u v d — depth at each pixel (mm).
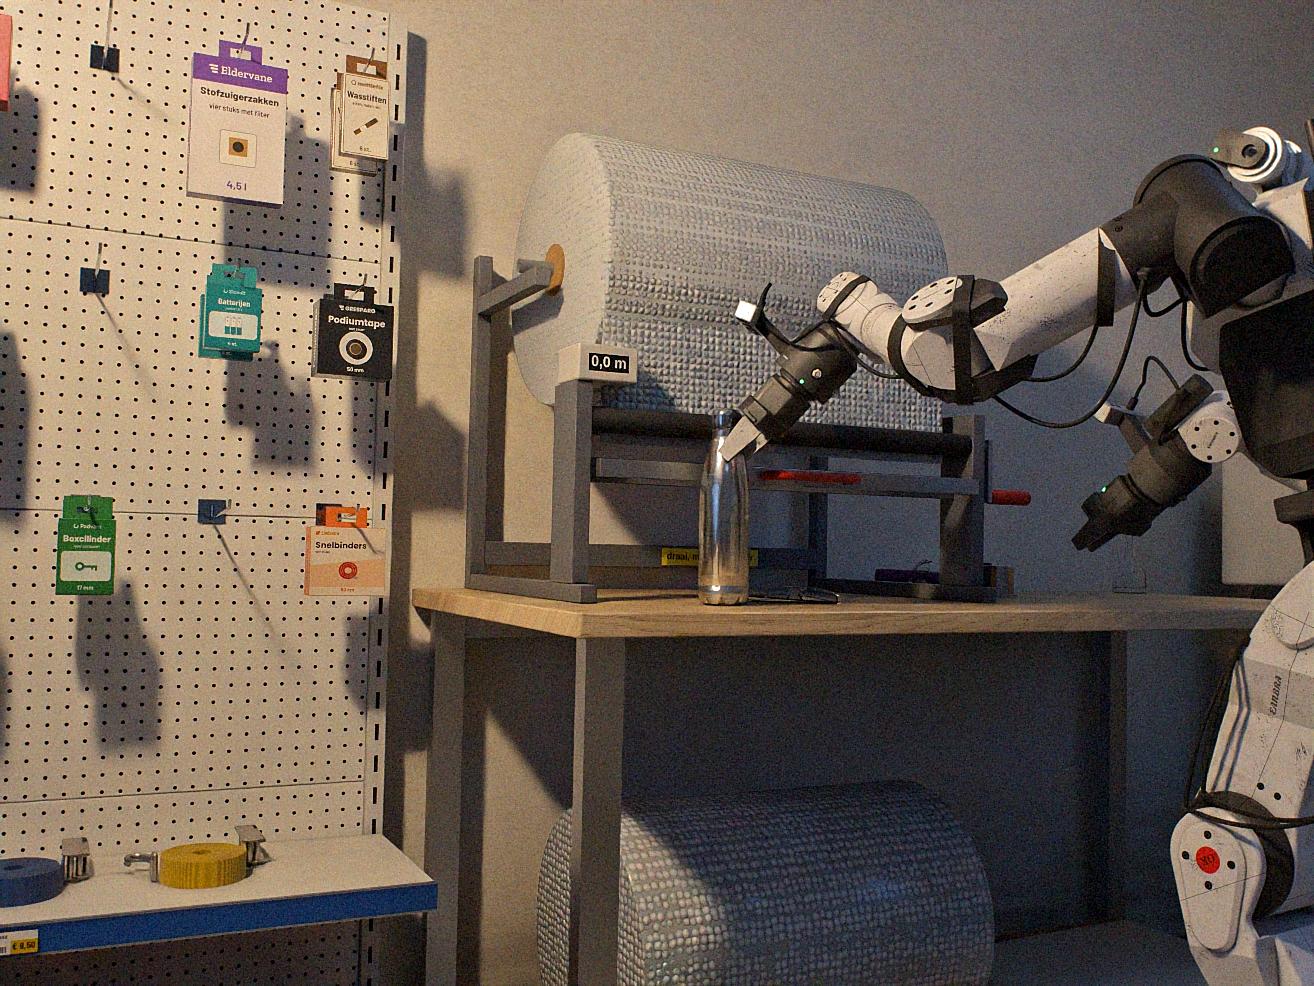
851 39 2478
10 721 1731
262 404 1897
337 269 1954
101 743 1782
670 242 1748
